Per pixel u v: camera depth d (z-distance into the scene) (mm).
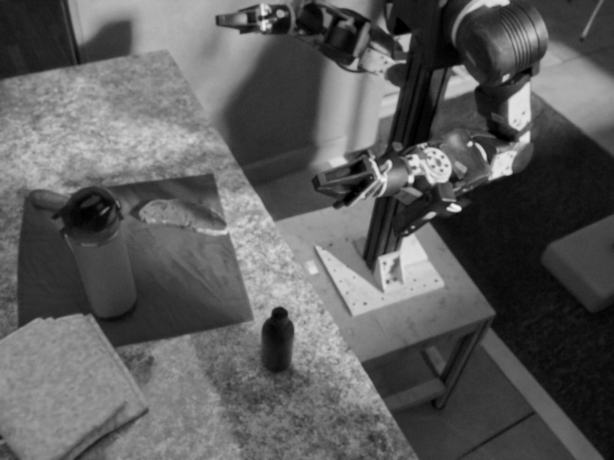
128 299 1042
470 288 1476
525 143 1024
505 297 2082
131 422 944
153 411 959
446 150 957
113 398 915
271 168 2327
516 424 1762
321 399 994
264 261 1182
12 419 899
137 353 1026
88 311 1074
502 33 846
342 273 1465
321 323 1095
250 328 1076
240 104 2064
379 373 1835
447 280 1488
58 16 3070
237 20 1115
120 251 960
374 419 978
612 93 2976
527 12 858
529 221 2342
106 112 1455
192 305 1099
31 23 3007
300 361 1039
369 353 1332
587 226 2346
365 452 940
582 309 2065
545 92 2938
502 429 1744
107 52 1693
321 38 2048
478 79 905
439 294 1457
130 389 972
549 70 3076
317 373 1026
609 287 1990
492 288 2095
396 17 1039
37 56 2820
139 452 914
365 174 829
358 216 1613
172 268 1152
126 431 934
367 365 1347
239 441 937
